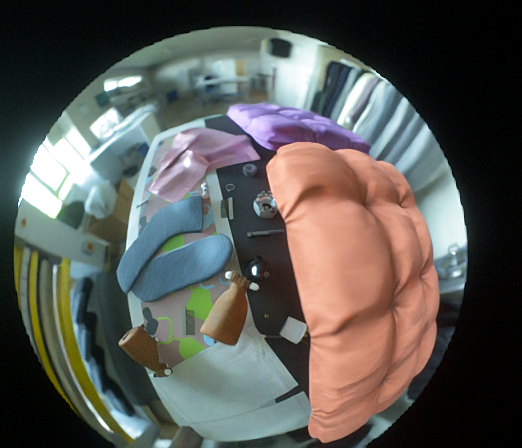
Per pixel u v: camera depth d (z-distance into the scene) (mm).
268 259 241
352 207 112
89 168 721
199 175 299
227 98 2212
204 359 192
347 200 120
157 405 618
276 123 171
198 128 396
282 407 152
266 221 261
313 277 118
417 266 75
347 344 86
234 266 239
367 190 124
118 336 729
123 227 917
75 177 631
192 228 253
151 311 218
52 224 269
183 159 293
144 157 1272
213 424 137
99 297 746
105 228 804
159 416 555
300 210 132
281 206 153
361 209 109
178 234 256
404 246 85
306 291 125
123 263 232
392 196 113
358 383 60
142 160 1508
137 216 281
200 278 226
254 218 264
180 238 257
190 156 283
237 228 259
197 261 234
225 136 359
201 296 226
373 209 122
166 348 198
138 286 224
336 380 74
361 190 128
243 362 189
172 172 305
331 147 194
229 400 163
